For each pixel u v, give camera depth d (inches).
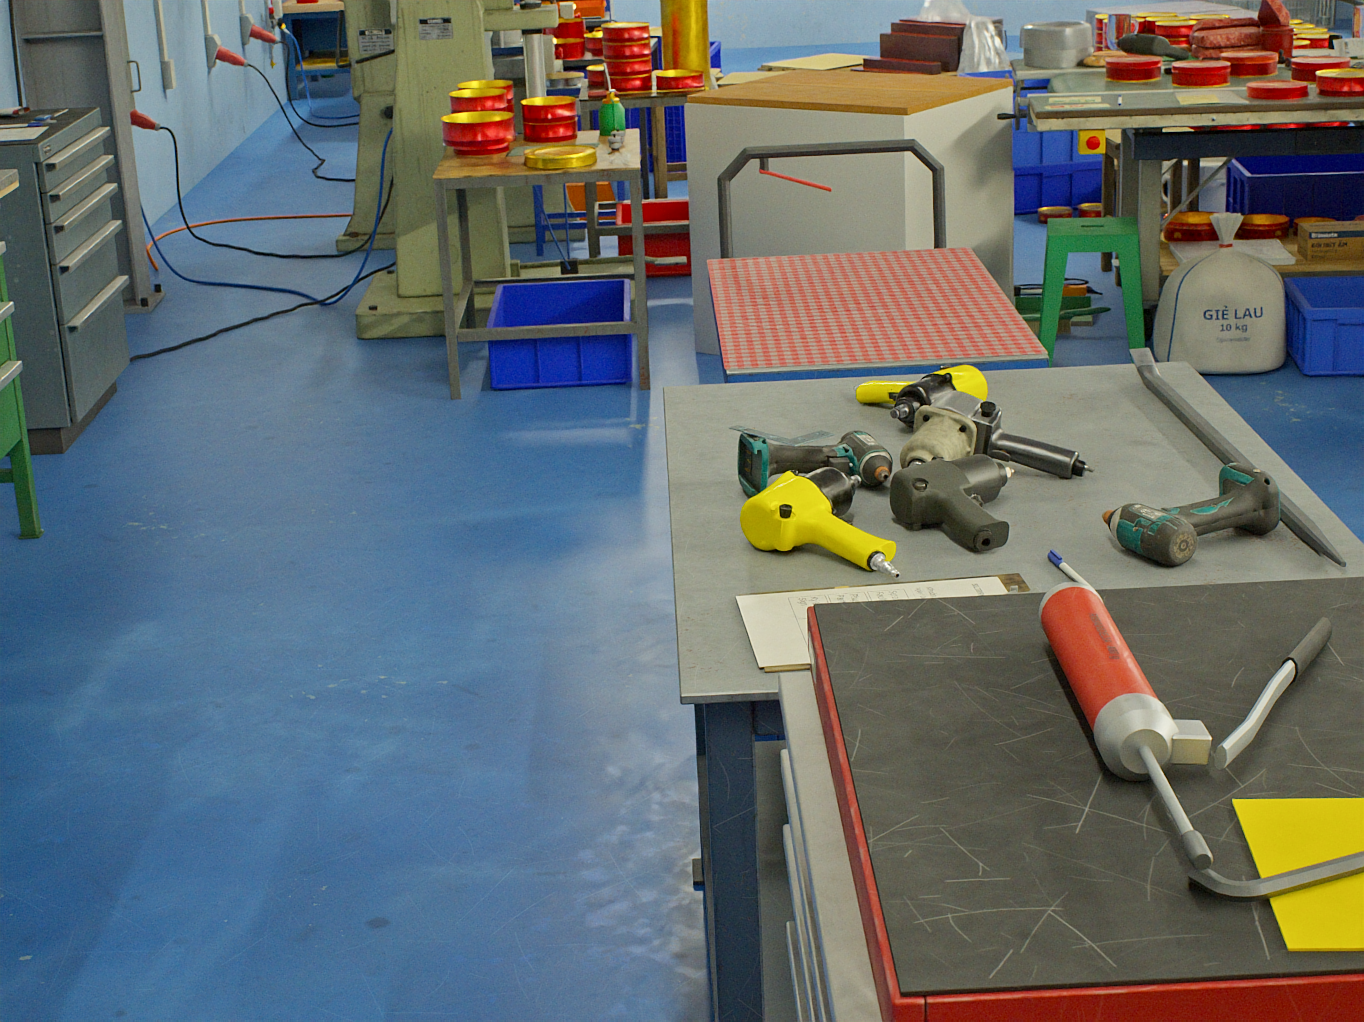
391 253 335.14
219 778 157.39
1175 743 64.14
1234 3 550.22
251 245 346.10
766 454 109.66
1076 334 268.91
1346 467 214.26
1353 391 239.58
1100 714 65.26
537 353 253.71
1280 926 56.24
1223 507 100.65
